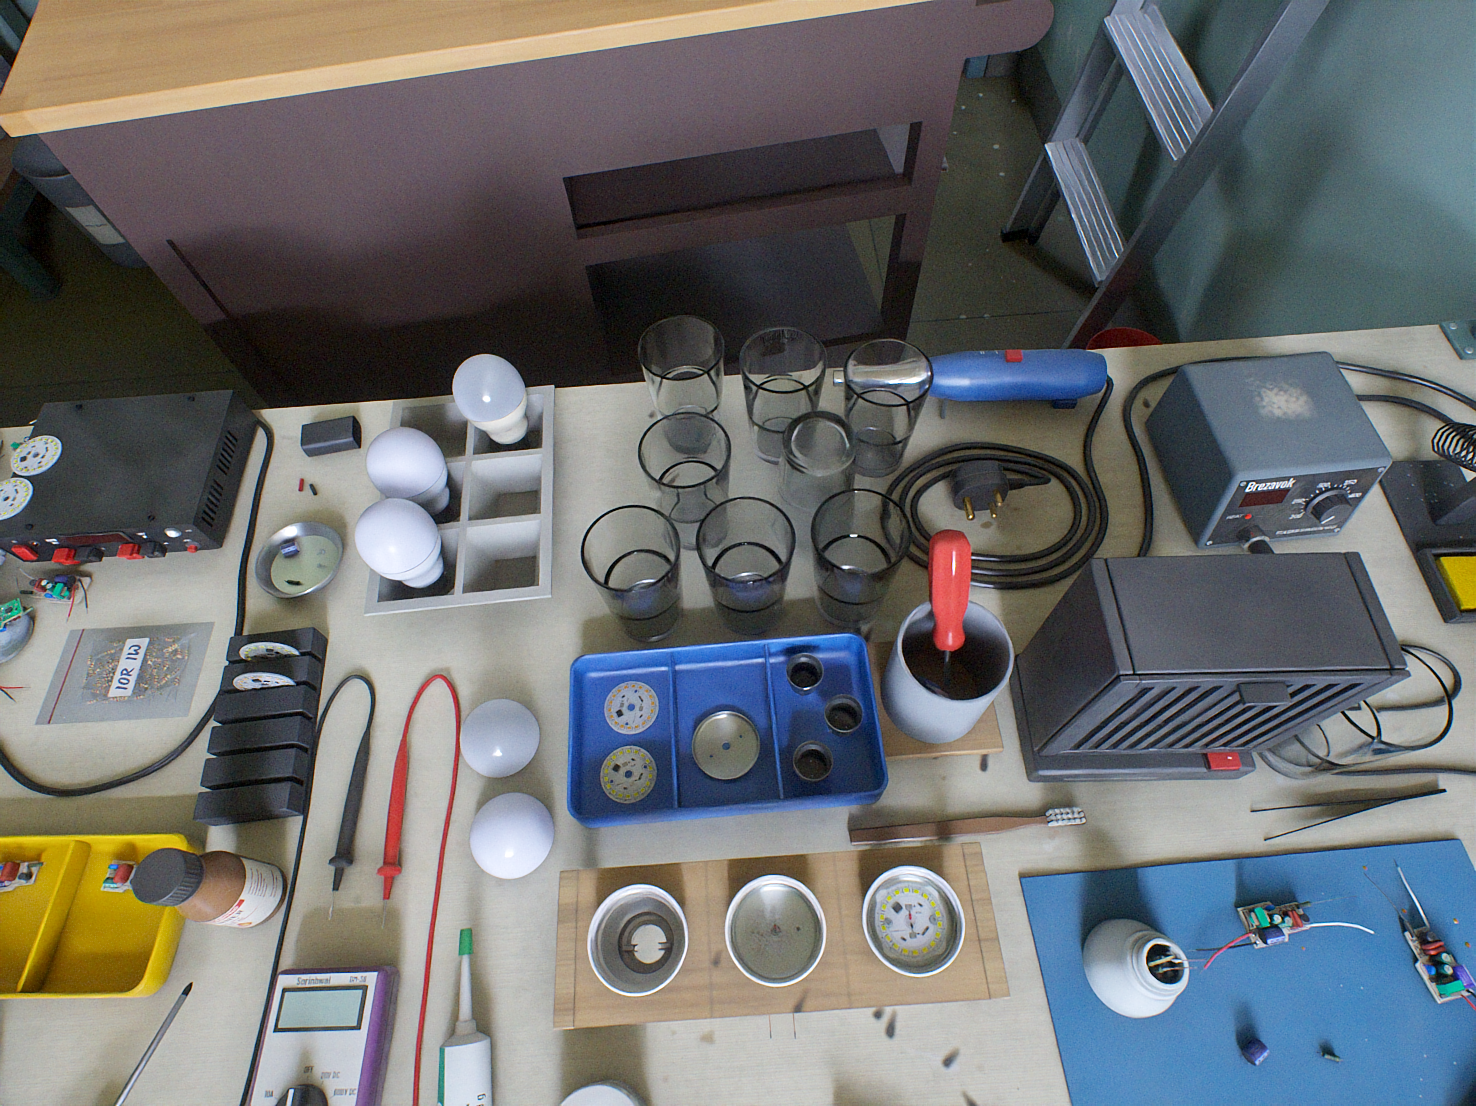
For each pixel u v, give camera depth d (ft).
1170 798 1.877
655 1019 1.497
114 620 2.205
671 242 3.587
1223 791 1.880
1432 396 2.396
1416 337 2.505
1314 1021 1.648
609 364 4.225
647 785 1.918
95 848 1.900
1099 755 1.840
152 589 2.247
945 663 1.811
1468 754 1.899
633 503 2.323
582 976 1.536
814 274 4.554
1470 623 2.053
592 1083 1.556
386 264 3.455
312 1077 1.580
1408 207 3.289
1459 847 1.794
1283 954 1.708
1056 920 1.755
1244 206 4.304
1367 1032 1.636
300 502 2.369
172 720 2.062
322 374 3.915
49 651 2.168
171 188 2.963
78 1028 1.736
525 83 2.879
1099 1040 1.647
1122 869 1.799
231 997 1.753
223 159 2.909
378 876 1.861
